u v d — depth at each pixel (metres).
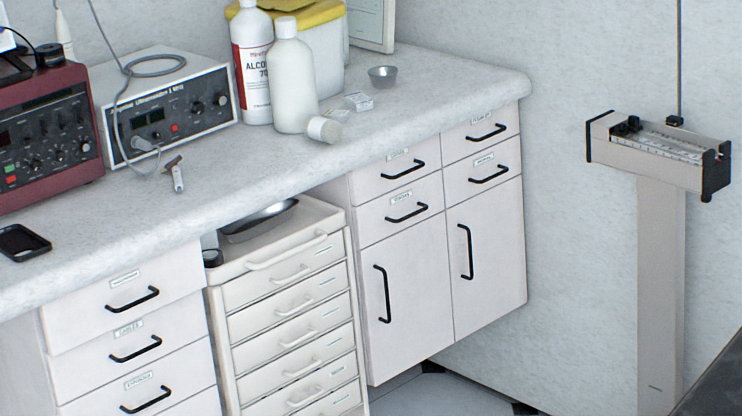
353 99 3.028
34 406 2.646
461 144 3.114
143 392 2.688
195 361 2.757
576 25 2.998
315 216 2.963
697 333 3.070
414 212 3.021
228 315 2.857
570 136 3.134
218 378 2.881
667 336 3.001
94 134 2.743
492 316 3.360
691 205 2.948
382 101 3.067
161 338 2.682
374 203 2.978
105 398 2.628
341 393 3.054
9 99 2.584
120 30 3.060
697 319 3.055
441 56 3.311
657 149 2.792
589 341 3.336
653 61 2.879
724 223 2.900
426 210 3.096
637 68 2.918
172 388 2.735
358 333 3.037
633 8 2.866
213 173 2.778
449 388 3.727
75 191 2.755
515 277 3.379
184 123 2.912
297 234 2.834
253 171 2.770
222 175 2.764
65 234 2.574
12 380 2.681
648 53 2.881
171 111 2.880
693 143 2.806
